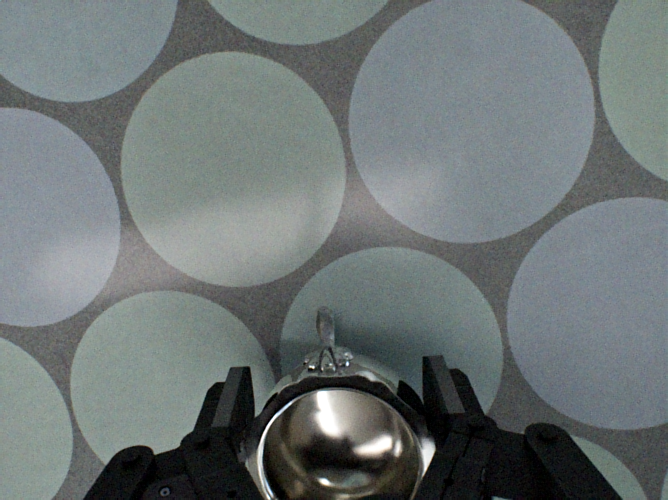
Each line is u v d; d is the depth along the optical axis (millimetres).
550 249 203
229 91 205
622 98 193
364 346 215
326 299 213
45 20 207
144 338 223
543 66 194
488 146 200
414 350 213
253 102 205
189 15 202
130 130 211
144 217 215
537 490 150
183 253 216
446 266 207
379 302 212
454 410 164
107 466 148
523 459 149
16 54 210
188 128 208
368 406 214
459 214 204
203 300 218
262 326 217
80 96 210
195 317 219
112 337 224
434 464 135
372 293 211
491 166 201
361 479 213
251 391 199
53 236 220
